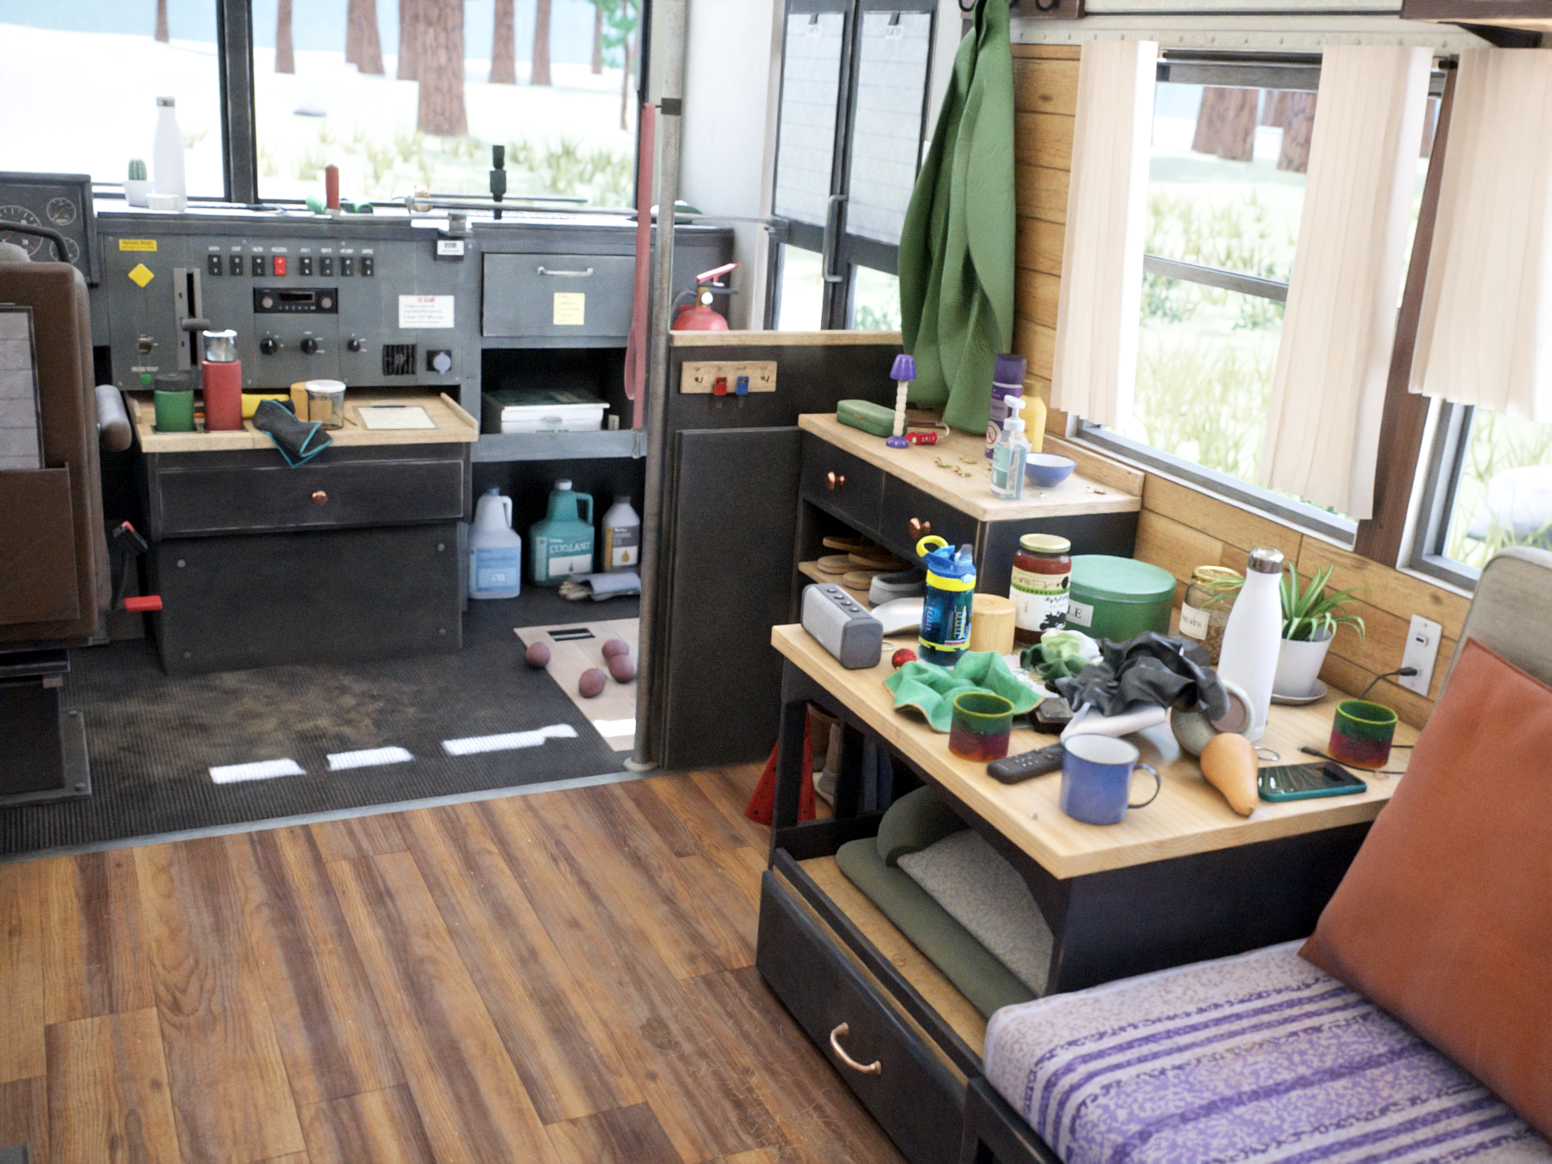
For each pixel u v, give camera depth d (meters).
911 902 2.245
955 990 2.129
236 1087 2.140
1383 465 2.127
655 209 4.029
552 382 4.215
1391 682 2.149
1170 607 2.380
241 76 3.769
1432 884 1.617
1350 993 1.721
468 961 2.478
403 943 2.514
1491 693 1.660
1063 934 1.727
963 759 1.902
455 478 3.589
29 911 2.525
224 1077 2.159
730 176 4.007
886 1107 2.100
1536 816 1.540
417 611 3.694
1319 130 2.110
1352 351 2.119
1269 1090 1.538
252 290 3.553
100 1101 2.092
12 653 2.840
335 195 3.426
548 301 3.848
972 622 2.235
